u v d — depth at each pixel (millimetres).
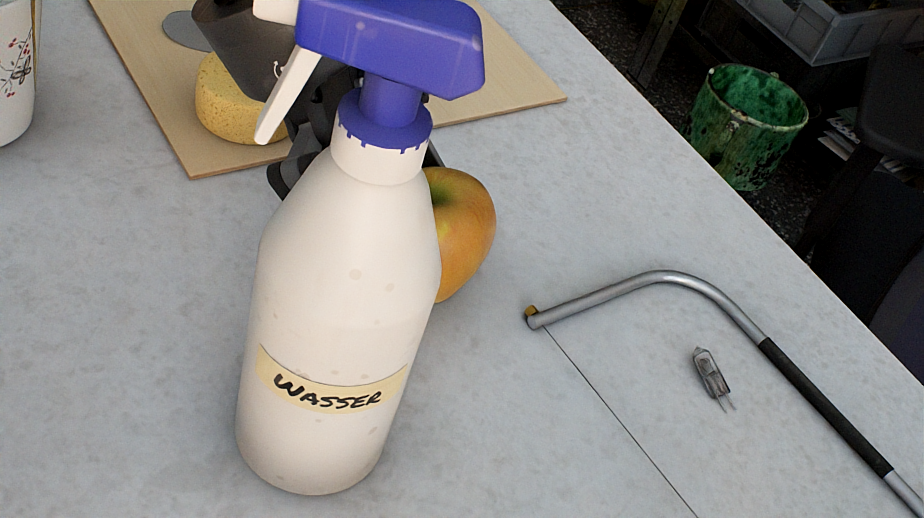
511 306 544
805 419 539
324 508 429
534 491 462
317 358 357
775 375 558
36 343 451
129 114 578
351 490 438
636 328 557
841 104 2010
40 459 412
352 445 405
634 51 2325
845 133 1834
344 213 325
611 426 502
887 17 1851
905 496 511
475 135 647
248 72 419
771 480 503
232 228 534
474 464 465
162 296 489
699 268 608
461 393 493
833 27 1782
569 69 734
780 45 1888
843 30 1822
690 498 482
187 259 510
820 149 1864
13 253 485
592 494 469
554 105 695
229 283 506
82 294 477
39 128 551
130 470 419
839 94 2009
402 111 308
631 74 2235
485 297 544
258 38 404
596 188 639
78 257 493
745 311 590
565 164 649
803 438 529
